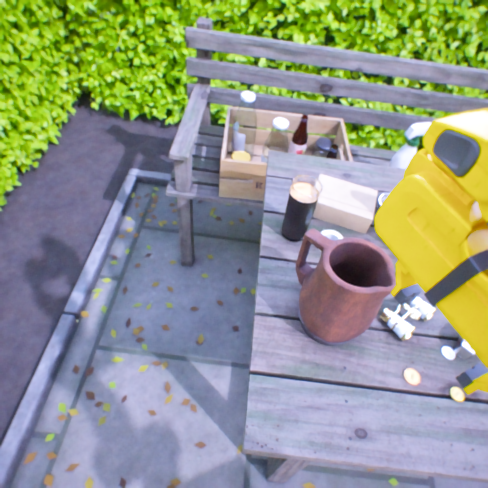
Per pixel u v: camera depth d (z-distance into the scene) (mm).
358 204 816
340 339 600
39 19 1694
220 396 1280
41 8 1728
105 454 1135
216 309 1496
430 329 689
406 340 668
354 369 623
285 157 981
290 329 659
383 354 646
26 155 1866
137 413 1218
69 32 2101
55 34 1867
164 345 1377
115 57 1994
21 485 1064
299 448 538
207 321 1457
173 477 1115
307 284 614
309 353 633
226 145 1308
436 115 2105
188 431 1199
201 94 1361
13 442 1089
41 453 1119
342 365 626
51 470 1095
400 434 565
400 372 628
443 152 228
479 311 250
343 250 595
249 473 1143
